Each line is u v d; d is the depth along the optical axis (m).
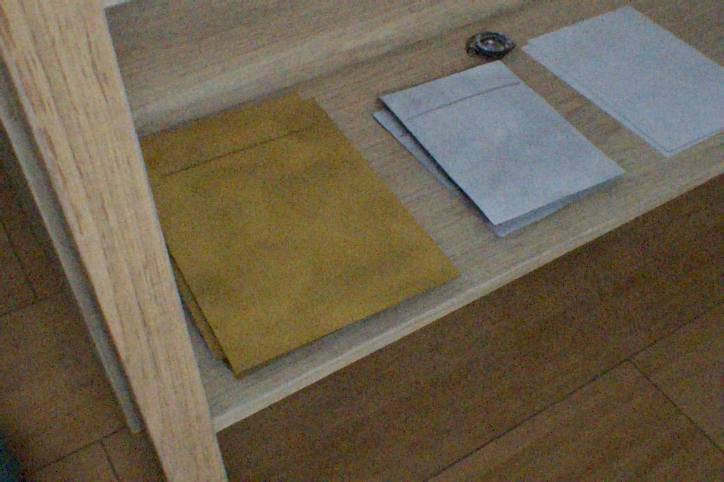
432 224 0.728
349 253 0.670
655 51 0.922
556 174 0.754
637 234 0.919
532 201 0.731
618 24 0.959
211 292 0.641
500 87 0.844
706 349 0.810
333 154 0.757
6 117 0.390
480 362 0.793
